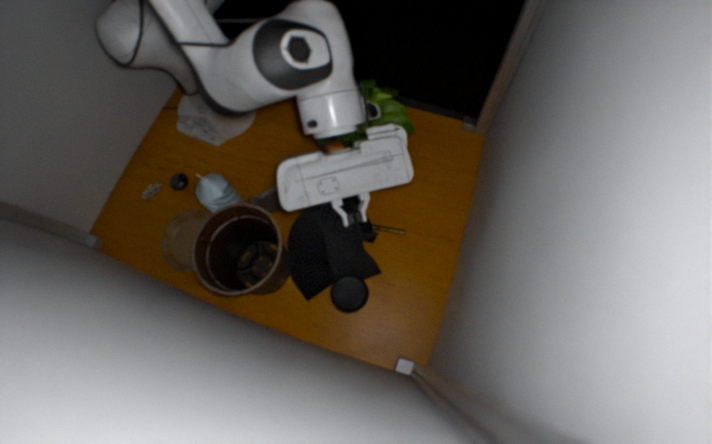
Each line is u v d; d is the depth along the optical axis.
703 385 0.091
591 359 0.148
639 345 0.120
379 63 1.852
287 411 0.153
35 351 0.102
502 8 2.021
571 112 0.267
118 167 0.778
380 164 0.486
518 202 0.366
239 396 0.148
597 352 0.145
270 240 0.704
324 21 0.395
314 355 0.442
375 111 0.507
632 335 0.125
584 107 0.241
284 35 0.335
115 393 0.096
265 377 0.210
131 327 0.189
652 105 0.153
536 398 0.186
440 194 0.736
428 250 0.692
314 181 0.470
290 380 0.229
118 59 0.498
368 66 1.846
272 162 0.783
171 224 0.716
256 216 0.604
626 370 0.122
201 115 0.739
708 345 0.093
